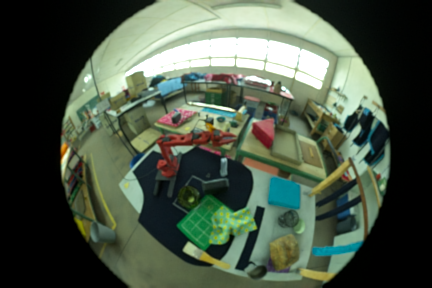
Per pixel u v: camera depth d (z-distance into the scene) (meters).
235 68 3.272
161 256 0.615
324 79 1.970
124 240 0.580
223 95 2.370
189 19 1.147
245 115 1.035
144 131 2.073
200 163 0.638
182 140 0.381
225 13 1.001
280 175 1.184
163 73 4.450
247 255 0.297
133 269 0.334
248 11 0.823
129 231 0.699
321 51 1.315
